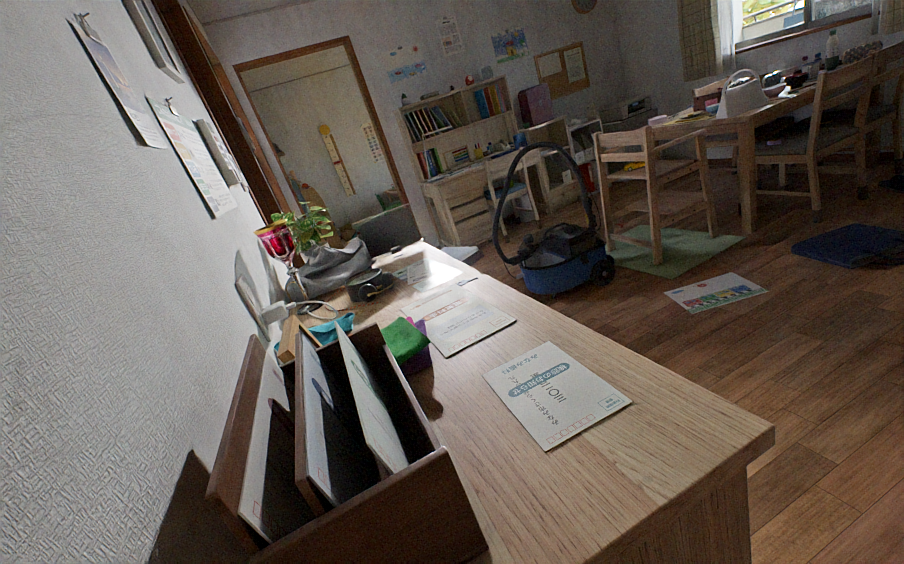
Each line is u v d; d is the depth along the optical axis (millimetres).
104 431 248
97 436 241
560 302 2442
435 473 270
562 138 4176
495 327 609
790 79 2406
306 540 246
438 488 274
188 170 731
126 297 341
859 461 1112
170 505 277
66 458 214
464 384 507
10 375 203
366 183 6574
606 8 4266
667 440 345
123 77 589
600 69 4417
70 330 259
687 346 1744
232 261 748
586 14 4199
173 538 266
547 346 524
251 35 3191
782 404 1346
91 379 258
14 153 283
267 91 5758
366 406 328
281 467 323
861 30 2692
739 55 3411
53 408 220
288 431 380
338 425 382
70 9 514
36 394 213
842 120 2514
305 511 318
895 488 1027
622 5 4205
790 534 1007
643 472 325
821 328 1599
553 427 396
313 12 3307
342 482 298
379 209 6755
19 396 203
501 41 3935
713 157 3993
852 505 1023
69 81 418
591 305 2299
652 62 4164
